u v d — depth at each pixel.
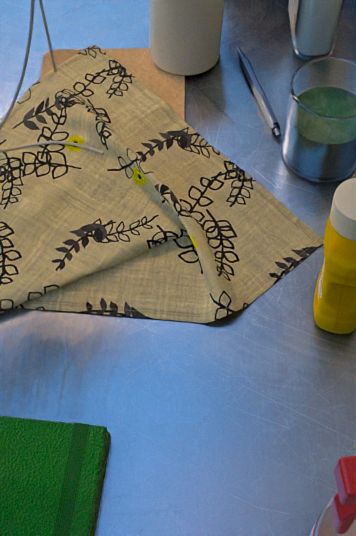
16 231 0.711
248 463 0.594
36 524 0.554
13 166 0.759
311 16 0.785
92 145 0.763
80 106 0.768
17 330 0.663
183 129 0.777
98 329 0.662
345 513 0.349
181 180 0.741
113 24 0.875
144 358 0.646
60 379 0.637
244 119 0.790
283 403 0.621
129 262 0.696
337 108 0.723
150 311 0.668
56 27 0.875
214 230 0.714
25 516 0.557
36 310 0.673
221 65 0.834
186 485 0.586
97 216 0.719
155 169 0.750
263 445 0.602
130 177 0.743
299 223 0.716
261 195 0.735
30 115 0.795
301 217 0.721
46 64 0.836
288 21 0.870
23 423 0.596
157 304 0.672
